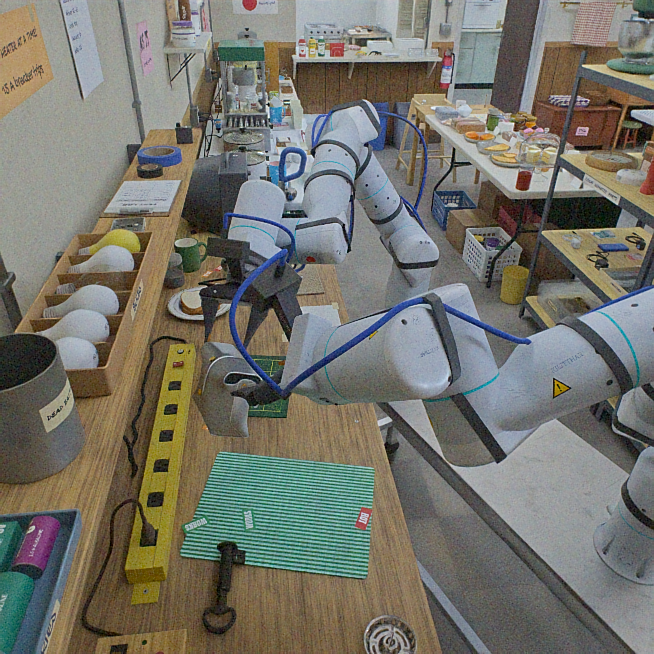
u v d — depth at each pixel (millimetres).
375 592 954
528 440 1491
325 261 1194
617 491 1350
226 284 1095
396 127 6207
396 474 2340
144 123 1985
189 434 1264
